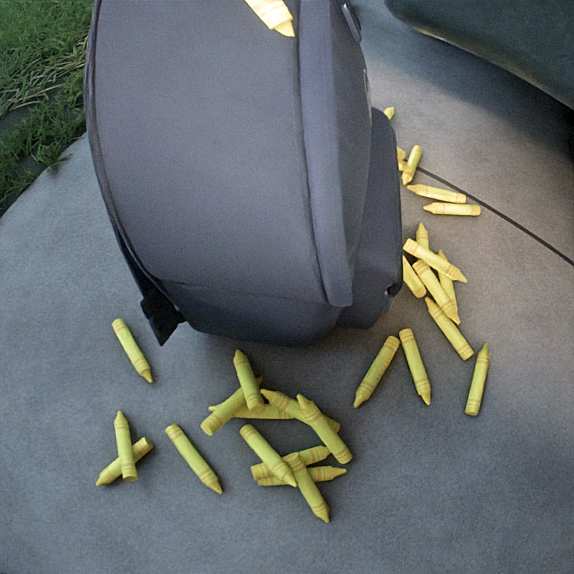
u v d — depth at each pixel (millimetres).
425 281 428
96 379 396
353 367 408
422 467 353
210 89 157
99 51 140
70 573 274
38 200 531
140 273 293
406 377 402
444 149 573
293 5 160
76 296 447
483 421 373
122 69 147
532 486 329
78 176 552
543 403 377
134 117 161
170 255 227
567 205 528
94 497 329
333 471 343
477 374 387
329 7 167
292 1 160
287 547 315
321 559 308
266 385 399
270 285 245
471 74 711
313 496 322
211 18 144
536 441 356
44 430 361
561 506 309
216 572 298
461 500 332
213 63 152
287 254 214
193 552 308
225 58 153
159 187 186
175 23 140
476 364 397
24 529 292
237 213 196
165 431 372
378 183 332
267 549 314
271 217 197
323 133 174
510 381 394
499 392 388
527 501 321
